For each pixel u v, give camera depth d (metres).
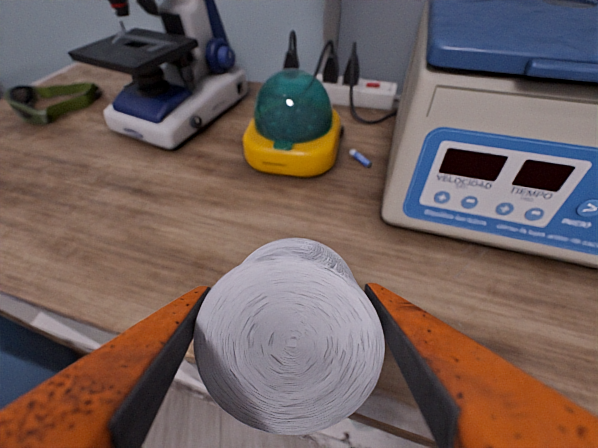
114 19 0.679
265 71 0.664
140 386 0.066
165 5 0.472
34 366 0.925
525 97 0.230
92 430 0.054
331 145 0.412
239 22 0.601
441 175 0.288
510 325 0.282
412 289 0.309
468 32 0.233
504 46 0.214
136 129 0.477
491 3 0.290
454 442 0.061
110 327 0.288
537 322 0.284
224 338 0.101
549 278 0.315
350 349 0.102
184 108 0.474
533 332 0.277
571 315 0.288
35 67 0.869
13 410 0.057
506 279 0.315
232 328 0.101
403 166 0.295
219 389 0.103
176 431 1.074
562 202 0.270
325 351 0.103
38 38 0.786
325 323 0.101
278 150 0.402
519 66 0.215
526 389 0.063
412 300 0.301
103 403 0.059
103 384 0.065
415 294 0.306
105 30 0.707
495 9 0.275
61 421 0.055
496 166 0.267
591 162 0.244
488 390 0.063
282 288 0.100
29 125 0.549
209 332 0.101
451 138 0.265
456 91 0.242
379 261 0.334
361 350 0.102
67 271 0.332
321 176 0.435
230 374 0.103
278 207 0.394
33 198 0.414
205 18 0.491
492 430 0.053
